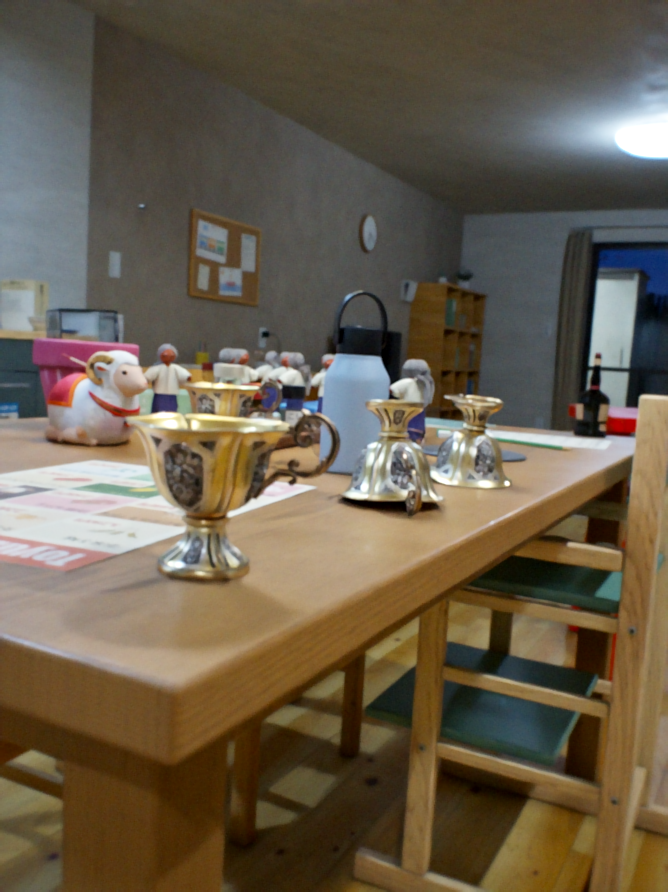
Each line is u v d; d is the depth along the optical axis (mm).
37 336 3046
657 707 1480
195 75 4368
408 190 6917
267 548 536
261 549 532
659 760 1787
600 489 1086
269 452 462
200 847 417
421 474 709
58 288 3693
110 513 613
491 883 1327
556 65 4002
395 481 698
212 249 4621
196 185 4466
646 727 1491
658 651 1473
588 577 1256
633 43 3664
